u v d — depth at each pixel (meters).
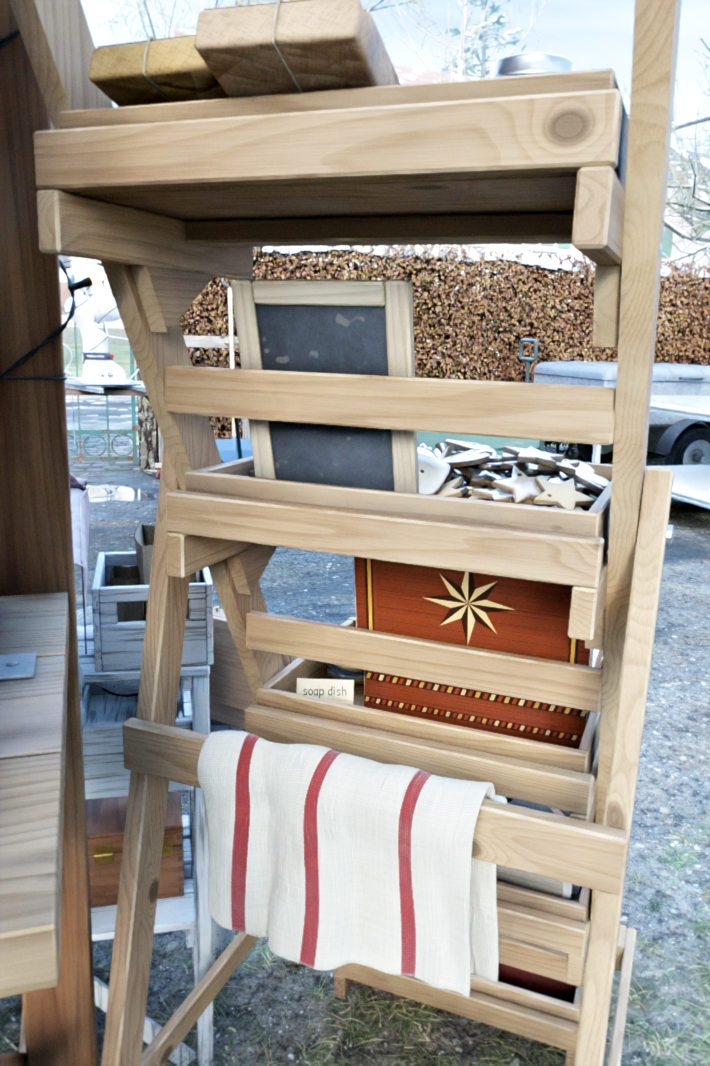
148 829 0.812
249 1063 1.233
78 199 0.574
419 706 0.970
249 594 0.873
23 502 0.710
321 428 0.706
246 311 0.678
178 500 0.733
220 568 0.852
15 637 0.615
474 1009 1.219
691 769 2.127
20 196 0.658
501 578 0.854
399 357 0.647
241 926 0.753
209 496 0.726
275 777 0.721
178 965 1.418
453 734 0.857
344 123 0.474
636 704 0.642
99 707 1.286
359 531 0.674
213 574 0.863
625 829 0.644
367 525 0.671
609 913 0.647
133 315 0.680
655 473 0.638
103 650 1.002
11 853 0.364
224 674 1.366
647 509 0.640
